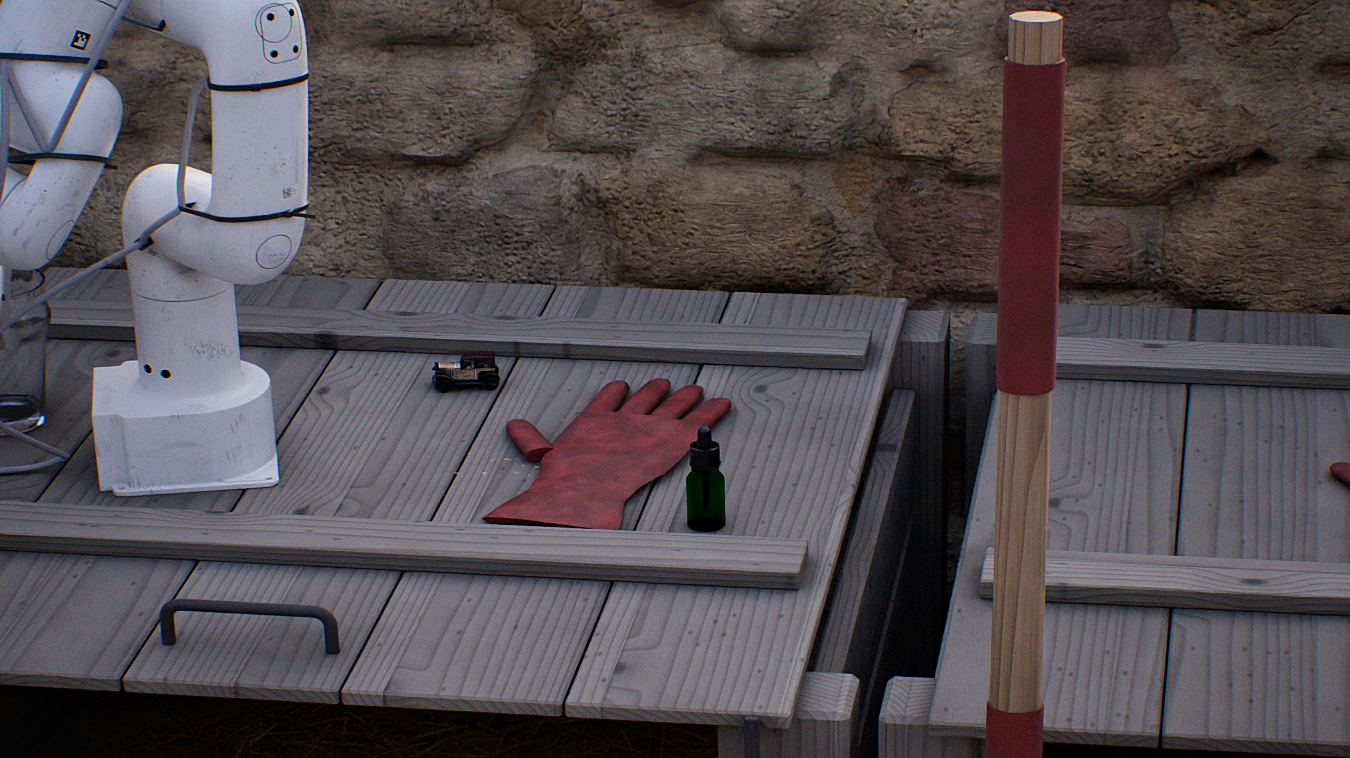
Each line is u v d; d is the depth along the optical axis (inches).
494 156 131.46
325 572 106.66
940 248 130.03
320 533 107.68
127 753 127.08
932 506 127.82
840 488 111.66
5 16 103.87
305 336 122.97
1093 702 98.16
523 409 117.93
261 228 106.15
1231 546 107.25
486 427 116.59
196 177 108.91
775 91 127.60
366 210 133.02
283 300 127.51
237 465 112.47
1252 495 110.63
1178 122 126.06
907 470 124.28
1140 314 124.84
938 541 128.55
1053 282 88.60
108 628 103.39
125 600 105.10
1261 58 125.32
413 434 116.16
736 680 99.77
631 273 132.62
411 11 128.02
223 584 106.00
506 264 132.19
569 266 132.14
